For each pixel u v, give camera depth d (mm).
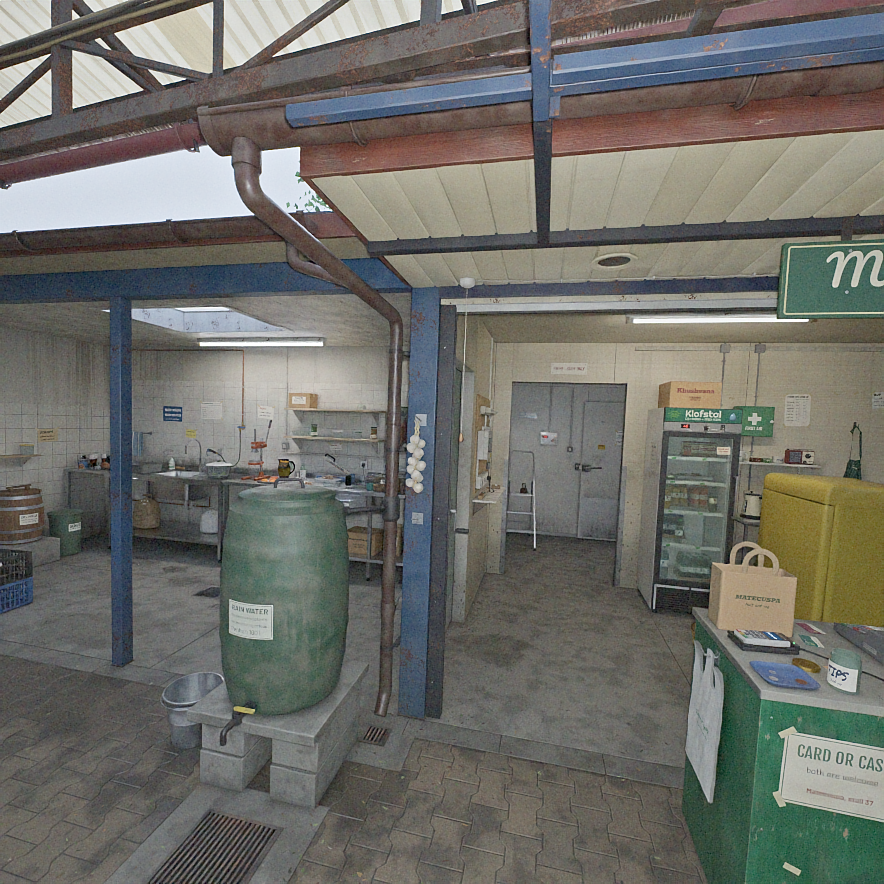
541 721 2406
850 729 1216
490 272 2003
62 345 5143
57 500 5175
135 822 1717
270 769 1840
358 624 3472
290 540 1768
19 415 4755
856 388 3995
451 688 2677
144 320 4050
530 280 2081
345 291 2351
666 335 3978
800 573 3085
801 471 4122
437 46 1002
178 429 5575
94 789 1859
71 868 1533
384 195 1356
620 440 6249
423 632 2358
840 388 4022
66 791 1844
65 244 2139
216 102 1201
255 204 1256
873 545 2848
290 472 4972
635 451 4428
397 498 2277
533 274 2031
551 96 823
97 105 1829
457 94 834
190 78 1223
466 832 1733
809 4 1173
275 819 1755
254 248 2189
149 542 5440
